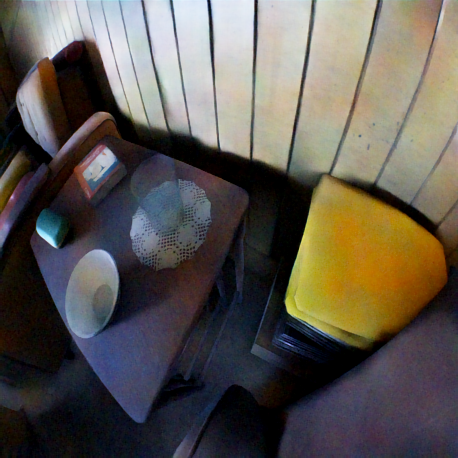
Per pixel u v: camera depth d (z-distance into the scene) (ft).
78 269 0.816
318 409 0.384
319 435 0.314
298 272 0.920
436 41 0.356
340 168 1.166
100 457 1.473
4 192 1.664
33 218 1.170
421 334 0.170
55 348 1.583
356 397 0.262
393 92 0.675
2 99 2.927
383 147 0.896
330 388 0.395
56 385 1.817
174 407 1.984
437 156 0.678
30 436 1.101
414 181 0.873
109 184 1.221
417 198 0.918
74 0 0.885
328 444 0.264
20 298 1.060
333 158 1.150
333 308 0.688
